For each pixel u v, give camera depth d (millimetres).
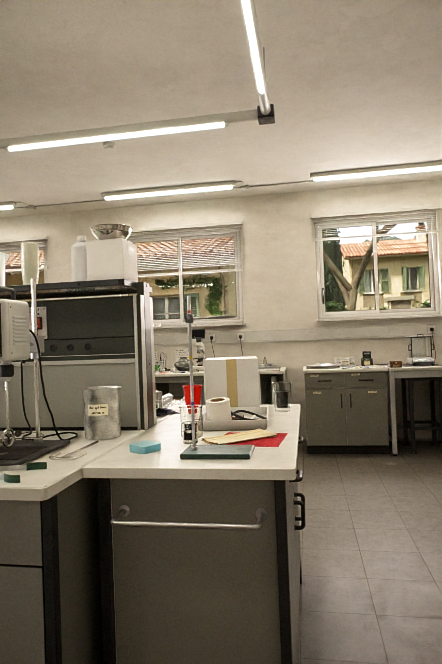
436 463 4600
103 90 3369
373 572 2533
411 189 5647
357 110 3810
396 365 4990
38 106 3559
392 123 4069
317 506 3552
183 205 6109
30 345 1647
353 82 3387
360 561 2662
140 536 1399
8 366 1501
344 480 4168
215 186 5398
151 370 2021
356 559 2688
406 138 4392
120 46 2879
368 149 4618
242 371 2270
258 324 5930
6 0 2464
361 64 3166
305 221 5849
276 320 5893
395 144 4521
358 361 5724
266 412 2172
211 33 2789
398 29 2817
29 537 1215
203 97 3517
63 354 1983
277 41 2887
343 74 3279
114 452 1545
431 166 5013
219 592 1358
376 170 5103
